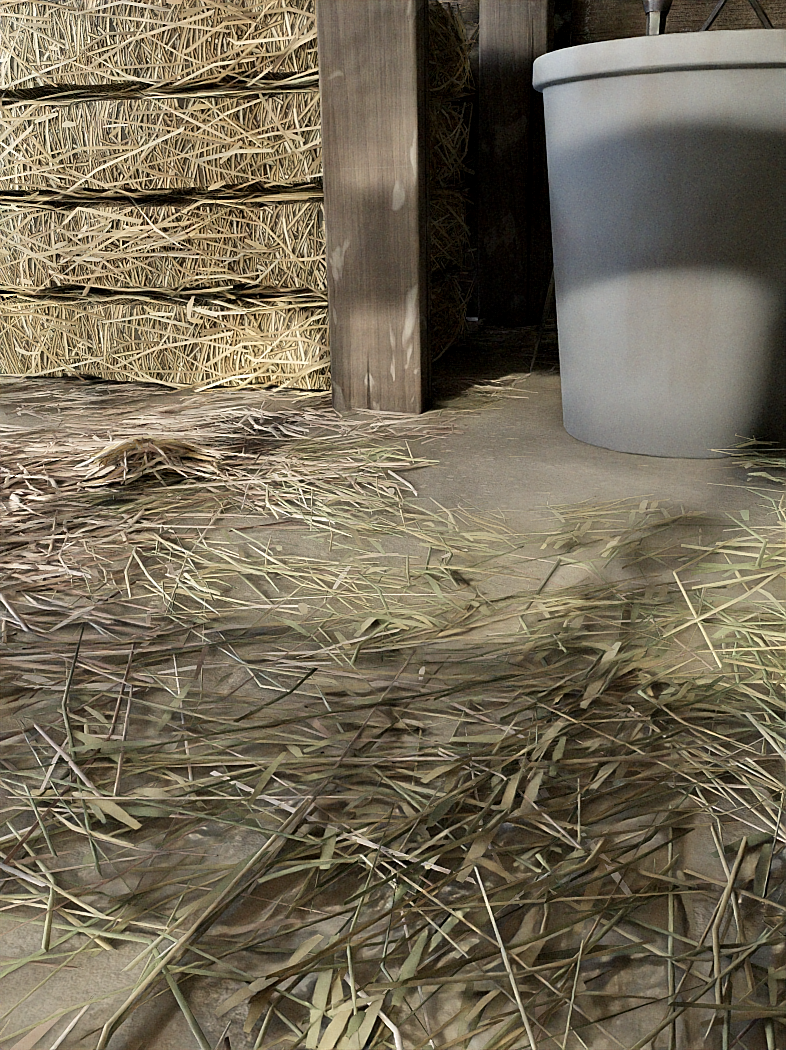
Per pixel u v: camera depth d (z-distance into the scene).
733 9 1.234
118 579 0.555
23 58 1.032
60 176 1.053
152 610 0.503
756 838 0.323
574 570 0.554
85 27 0.998
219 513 0.656
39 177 1.062
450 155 1.176
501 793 0.352
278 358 1.025
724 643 0.459
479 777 0.355
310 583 0.534
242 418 0.943
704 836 0.326
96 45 1.000
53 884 0.303
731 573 0.528
